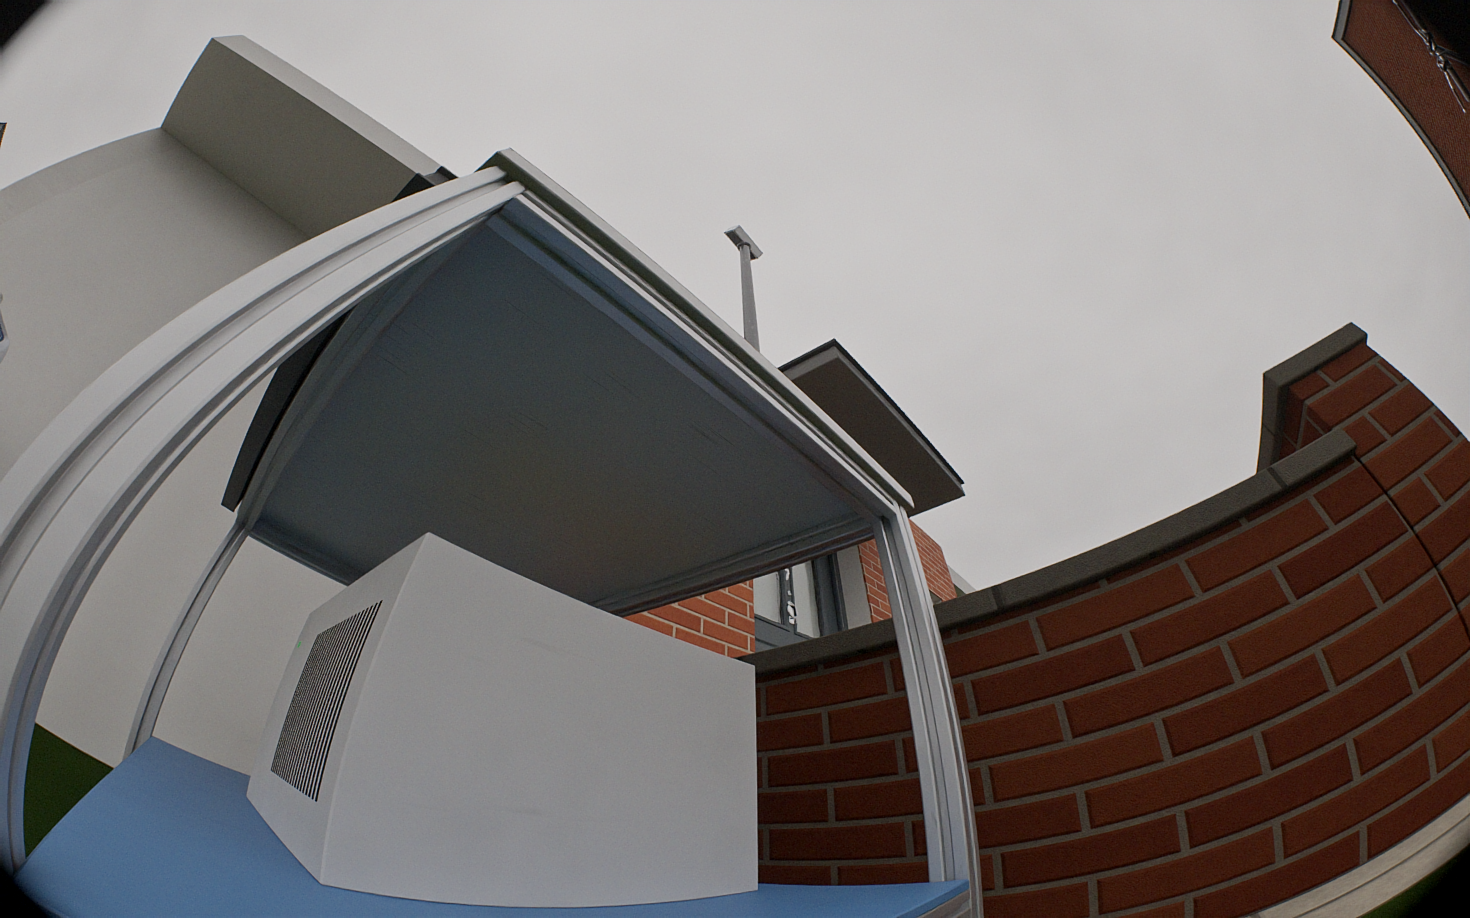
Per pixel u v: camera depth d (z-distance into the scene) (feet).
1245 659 1.284
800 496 2.066
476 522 2.243
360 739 0.675
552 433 1.799
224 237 4.604
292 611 3.813
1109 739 1.467
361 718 0.704
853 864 1.658
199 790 0.682
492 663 0.999
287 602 3.820
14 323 1.789
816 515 2.166
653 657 1.375
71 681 1.562
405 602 0.926
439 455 1.891
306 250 0.518
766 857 1.901
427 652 0.898
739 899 0.900
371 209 5.763
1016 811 1.473
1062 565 2.095
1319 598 1.173
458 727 0.842
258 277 0.444
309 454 1.891
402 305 1.253
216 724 2.547
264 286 0.449
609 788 0.993
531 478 1.993
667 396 1.669
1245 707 1.156
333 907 0.322
